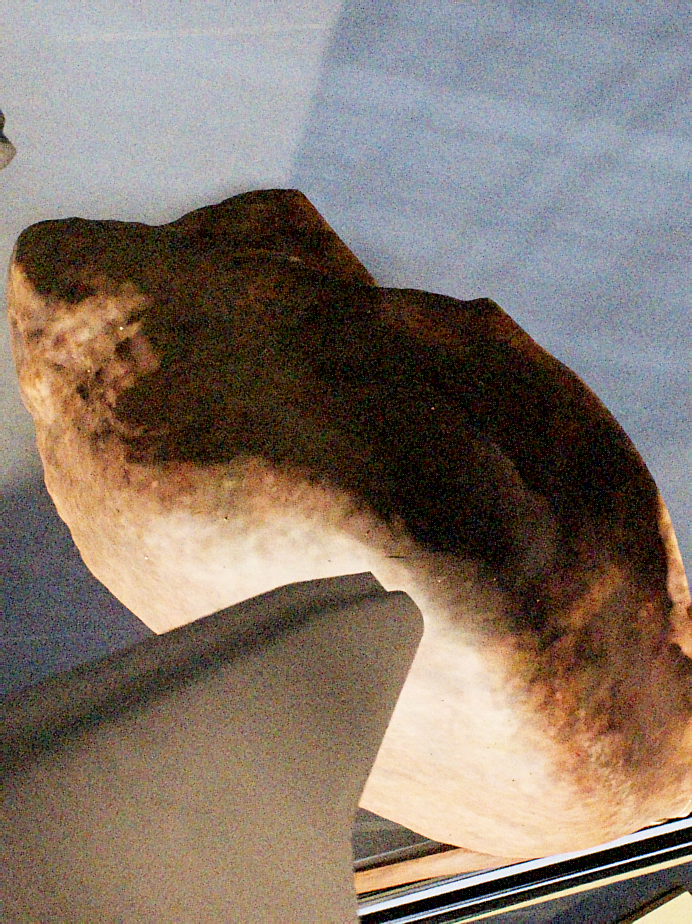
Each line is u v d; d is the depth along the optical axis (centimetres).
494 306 13.7
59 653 16.3
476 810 13.9
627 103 16.2
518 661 12.7
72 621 16.3
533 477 12.8
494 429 12.8
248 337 13.0
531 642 12.7
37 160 15.9
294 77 16.0
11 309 14.0
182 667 5.8
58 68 15.8
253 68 15.9
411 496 12.3
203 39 15.9
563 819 13.6
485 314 13.6
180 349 13.1
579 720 13.0
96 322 13.5
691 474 16.6
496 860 15.3
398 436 12.5
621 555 13.0
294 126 16.0
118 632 16.3
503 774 13.3
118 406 13.1
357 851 16.7
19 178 15.9
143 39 15.9
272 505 12.4
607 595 12.9
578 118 16.2
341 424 12.5
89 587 16.3
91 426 13.3
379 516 12.3
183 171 16.0
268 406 12.7
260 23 15.9
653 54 16.2
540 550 12.6
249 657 6.2
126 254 13.5
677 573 13.2
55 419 13.7
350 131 16.1
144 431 12.9
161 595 13.3
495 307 13.6
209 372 12.9
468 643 12.6
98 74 15.9
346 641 7.2
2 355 16.0
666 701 13.5
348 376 12.9
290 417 12.6
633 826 14.3
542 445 12.9
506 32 16.1
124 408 13.1
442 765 13.4
